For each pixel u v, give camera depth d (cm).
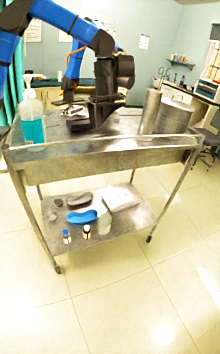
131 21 218.0
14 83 145.7
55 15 25.6
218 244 128.9
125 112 80.1
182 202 161.7
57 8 24.4
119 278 99.8
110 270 103.0
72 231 94.3
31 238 109.5
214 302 91.5
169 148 59.0
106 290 92.9
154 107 49.3
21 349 57.9
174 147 59.7
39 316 74.1
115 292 92.7
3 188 138.6
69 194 115.3
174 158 72.4
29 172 47.1
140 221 107.4
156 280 101.6
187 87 263.9
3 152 34.6
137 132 61.3
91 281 95.7
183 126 59.2
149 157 65.2
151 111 50.3
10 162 37.2
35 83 200.2
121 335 74.1
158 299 92.1
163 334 75.9
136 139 57.5
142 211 114.1
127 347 69.3
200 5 178.4
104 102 43.5
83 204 110.7
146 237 121.9
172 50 284.2
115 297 90.4
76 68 66.3
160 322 81.3
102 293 91.2
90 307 83.8
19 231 111.4
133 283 98.5
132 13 206.2
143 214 112.2
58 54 223.1
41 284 88.1
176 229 135.7
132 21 218.4
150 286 98.1
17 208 125.8
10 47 27.5
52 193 144.5
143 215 111.5
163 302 90.8
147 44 261.3
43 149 44.6
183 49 258.6
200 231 137.3
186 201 163.8
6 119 167.9
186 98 232.6
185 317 84.0
